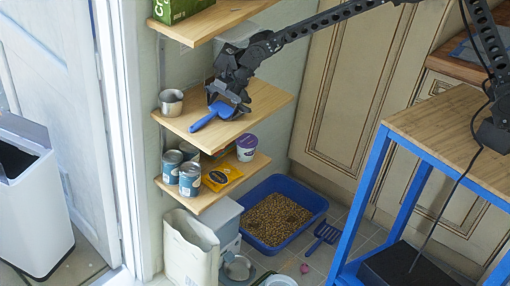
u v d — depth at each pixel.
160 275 2.242
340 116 2.140
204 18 1.381
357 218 1.777
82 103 1.668
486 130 1.379
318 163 2.363
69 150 2.060
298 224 2.376
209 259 1.921
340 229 2.356
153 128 1.707
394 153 2.031
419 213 2.080
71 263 2.327
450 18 1.675
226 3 1.432
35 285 2.256
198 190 1.739
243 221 2.411
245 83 1.513
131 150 1.690
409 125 1.480
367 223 2.371
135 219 1.934
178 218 2.086
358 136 2.120
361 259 2.055
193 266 1.984
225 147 1.860
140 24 1.426
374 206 2.239
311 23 1.347
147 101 1.615
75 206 2.368
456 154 1.382
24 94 2.239
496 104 1.299
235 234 2.168
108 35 1.420
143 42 1.469
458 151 1.390
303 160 2.427
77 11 1.425
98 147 1.772
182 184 1.718
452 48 1.730
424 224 2.086
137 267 2.169
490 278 1.398
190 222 2.025
